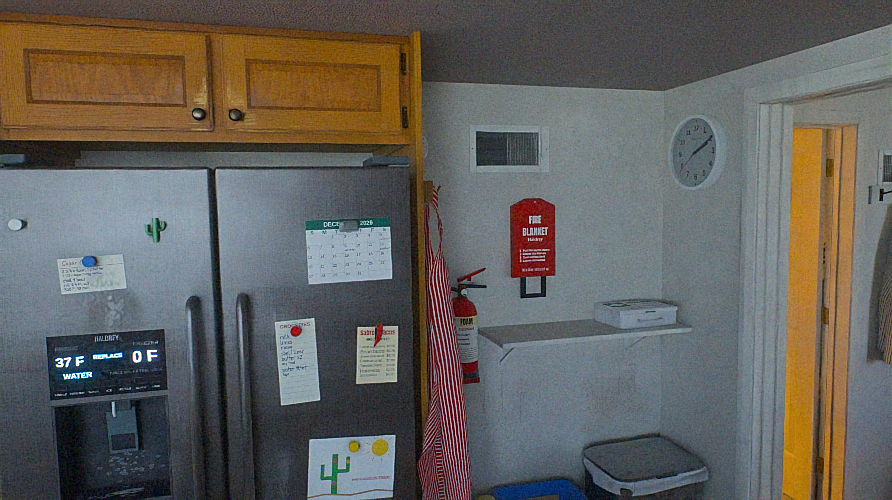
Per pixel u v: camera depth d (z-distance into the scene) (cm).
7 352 123.5
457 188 233.5
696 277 240.3
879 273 296.9
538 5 140.5
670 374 258.8
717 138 219.8
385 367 145.9
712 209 230.0
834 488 304.8
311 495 143.1
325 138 160.0
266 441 139.3
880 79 164.4
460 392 171.6
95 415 138.6
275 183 135.7
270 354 138.2
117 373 129.4
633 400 262.7
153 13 141.6
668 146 254.3
